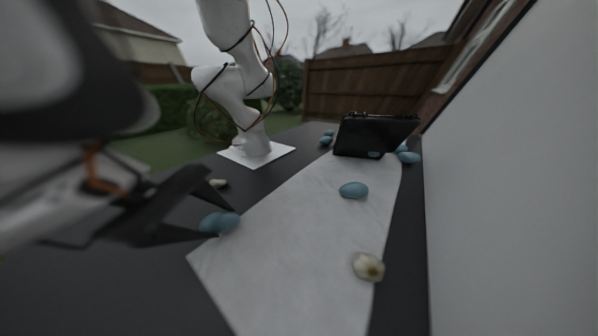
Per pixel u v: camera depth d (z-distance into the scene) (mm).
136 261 240
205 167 196
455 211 244
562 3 303
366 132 423
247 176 465
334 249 255
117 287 209
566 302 99
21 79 53
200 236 222
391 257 244
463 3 2410
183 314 184
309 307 189
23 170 101
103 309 188
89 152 111
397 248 257
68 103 63
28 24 52
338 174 472
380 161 552
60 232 288
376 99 2785
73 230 292
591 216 110
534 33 337
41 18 54
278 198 372
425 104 2109
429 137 656
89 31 65
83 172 115
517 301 120
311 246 260
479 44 1290
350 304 191
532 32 348
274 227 296
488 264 155
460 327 146
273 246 261
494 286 140
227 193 391
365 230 289
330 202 358
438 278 201
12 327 174
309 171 489
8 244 87
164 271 227
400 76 2378
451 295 172
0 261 827
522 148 196
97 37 67
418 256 245
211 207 346
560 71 211
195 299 197
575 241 111
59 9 58
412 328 172
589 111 150
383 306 190
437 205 301
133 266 233
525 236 140
